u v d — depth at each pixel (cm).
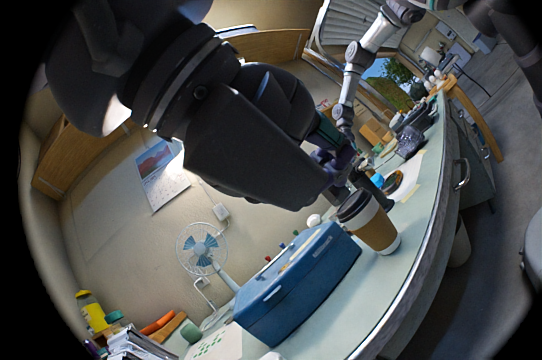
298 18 168.4
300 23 179.3
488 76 102.5
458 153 32.4
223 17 108.9
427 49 127.4
